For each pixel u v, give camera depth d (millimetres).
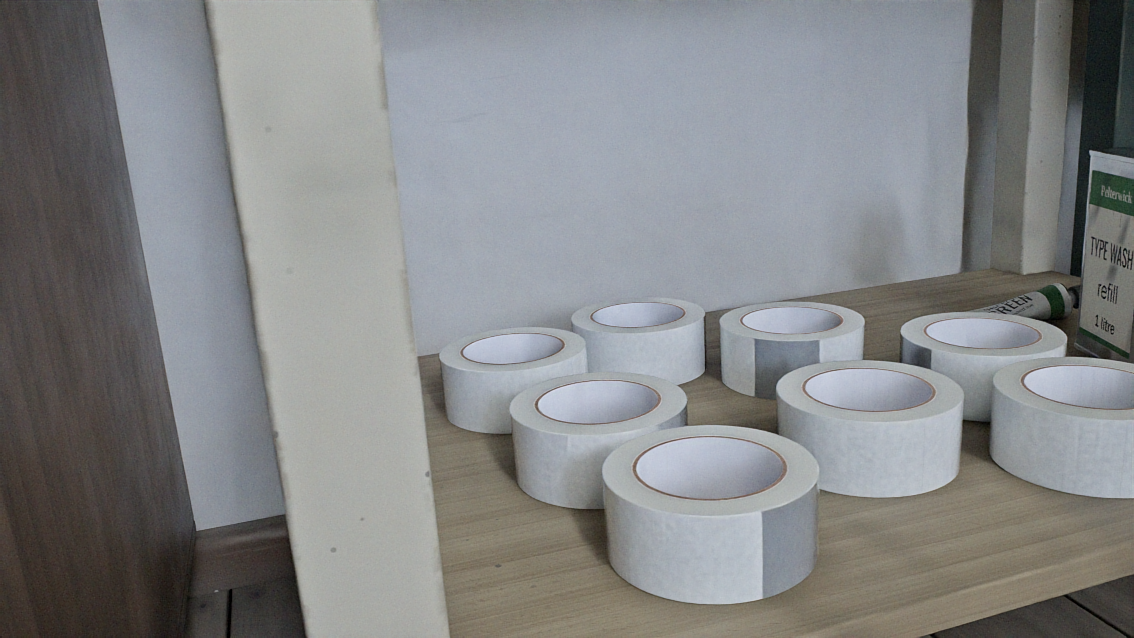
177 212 840
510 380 672
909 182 1074
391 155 296
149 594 613
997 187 1044
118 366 626
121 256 700
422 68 877
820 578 472
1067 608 799
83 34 672
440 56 879
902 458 543
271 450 918
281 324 297
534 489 577
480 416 685
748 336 714
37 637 372
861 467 548
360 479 317
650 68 946
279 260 292
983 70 1070
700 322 769
